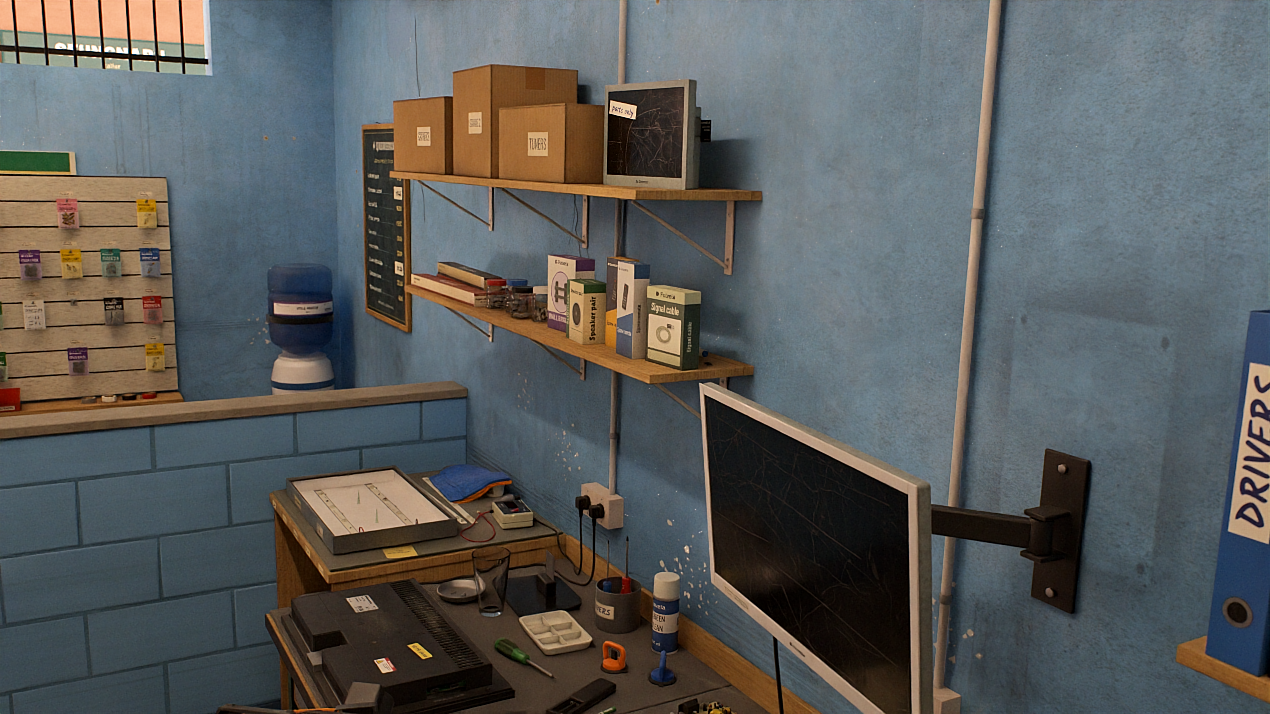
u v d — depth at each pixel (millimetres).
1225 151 1256
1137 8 1341
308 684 2156
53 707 3061
